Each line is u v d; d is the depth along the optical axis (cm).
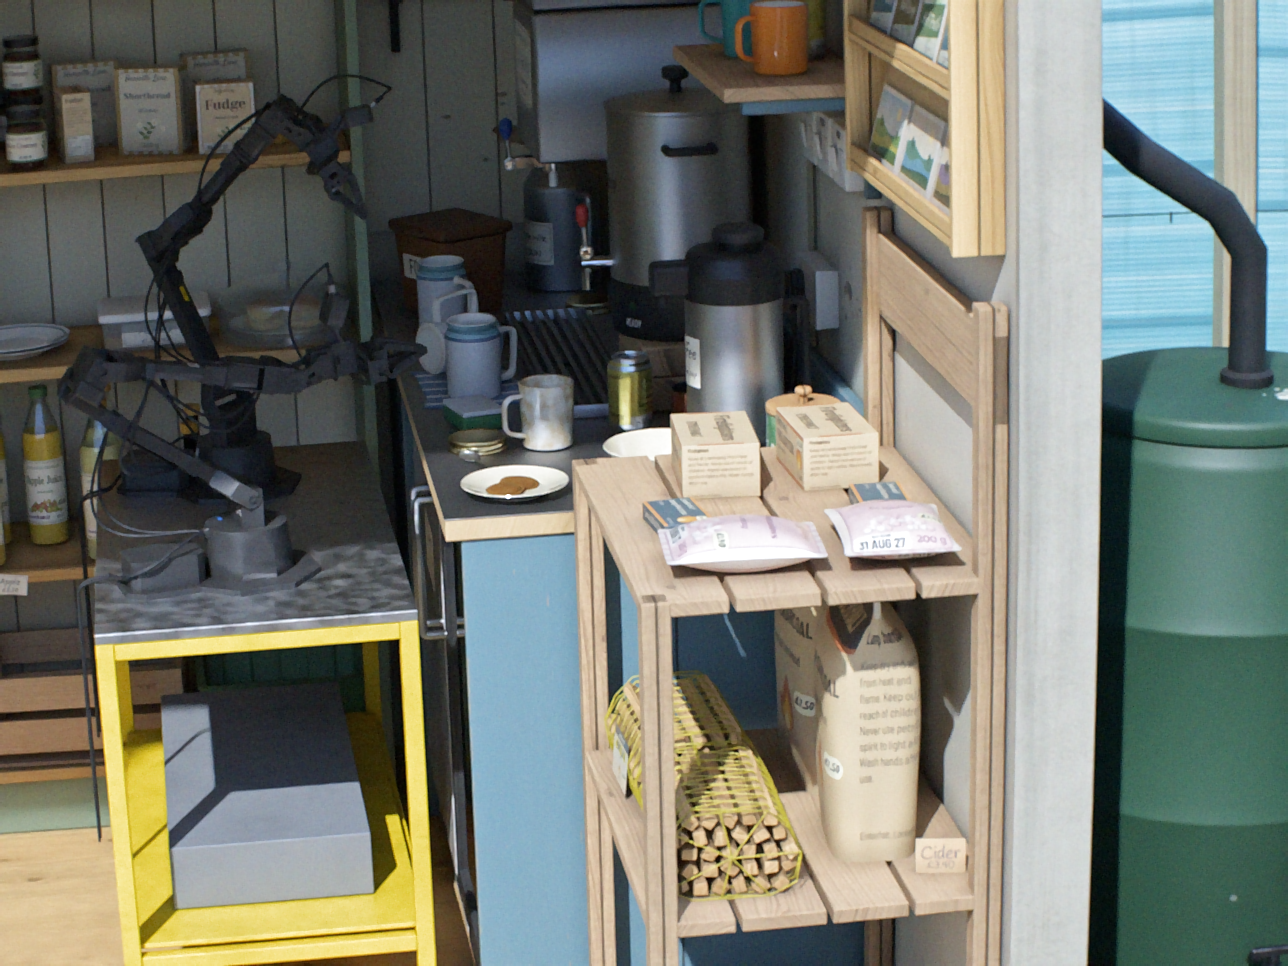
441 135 549.1
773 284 424.7
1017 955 363.9
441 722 502.2
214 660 566.5
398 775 569.3
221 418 444.0
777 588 352.9
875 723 371.0
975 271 359.5
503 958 432.7
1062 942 364.2
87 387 434.1
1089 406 344.2
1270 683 380.9
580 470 402.9
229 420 494.0
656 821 357.5
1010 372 347.0
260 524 450.1
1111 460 384.1
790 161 468.5
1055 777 357.5
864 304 404.9
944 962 400.9
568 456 439.3
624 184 456.9
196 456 448.0
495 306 527.6
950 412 377.5
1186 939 395.0
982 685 357.4
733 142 454.8
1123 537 383.7
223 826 464.1
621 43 479.3
